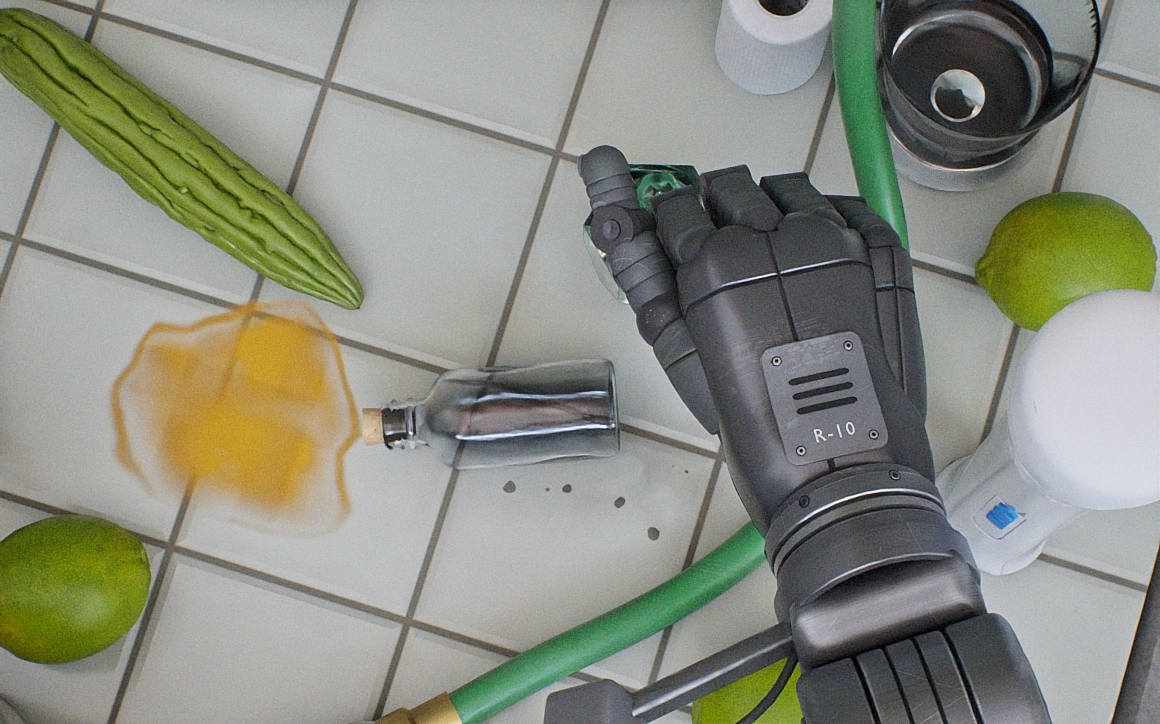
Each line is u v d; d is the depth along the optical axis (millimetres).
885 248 920
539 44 1150
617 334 1129
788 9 1131
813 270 908
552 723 861
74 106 1108
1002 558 1084
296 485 1117
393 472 1118
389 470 1118
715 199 950
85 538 1064
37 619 1054
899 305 916
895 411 902
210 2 1152
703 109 1145
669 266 936
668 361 924
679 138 1143
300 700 1102
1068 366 826
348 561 1112
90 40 1149
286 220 1104
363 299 1122
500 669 1084
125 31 1150
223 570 1111
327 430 1121
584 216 1137
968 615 867
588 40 1150
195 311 1129
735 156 1142
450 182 1139
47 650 1063
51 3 1152
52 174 1139
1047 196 1098
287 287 1114
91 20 1150
